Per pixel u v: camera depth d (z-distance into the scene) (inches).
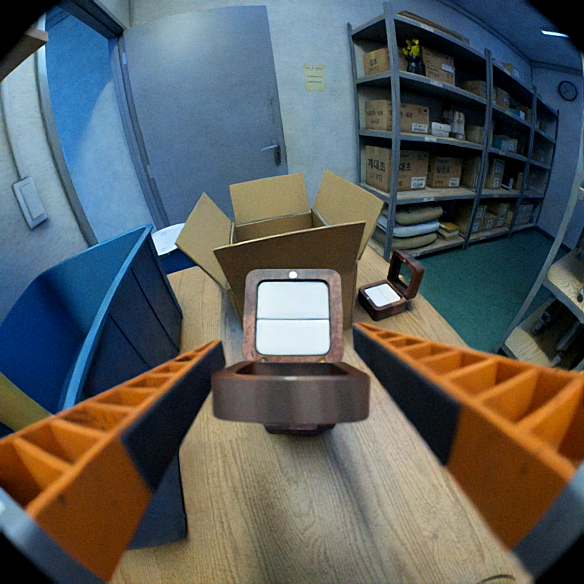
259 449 8.44
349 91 50.67
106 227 55.12
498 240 82.09
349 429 8.74
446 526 4.59
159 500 5.11
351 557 4.57
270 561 4.69
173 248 39.72
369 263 17.70
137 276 9.33
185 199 52.56
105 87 30.79
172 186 49.18
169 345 11.53
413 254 70.55
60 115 28.79
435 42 30.74
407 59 33.99
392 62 32.12
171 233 46.00
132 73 27.72
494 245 78.95
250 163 53.59
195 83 35.87
